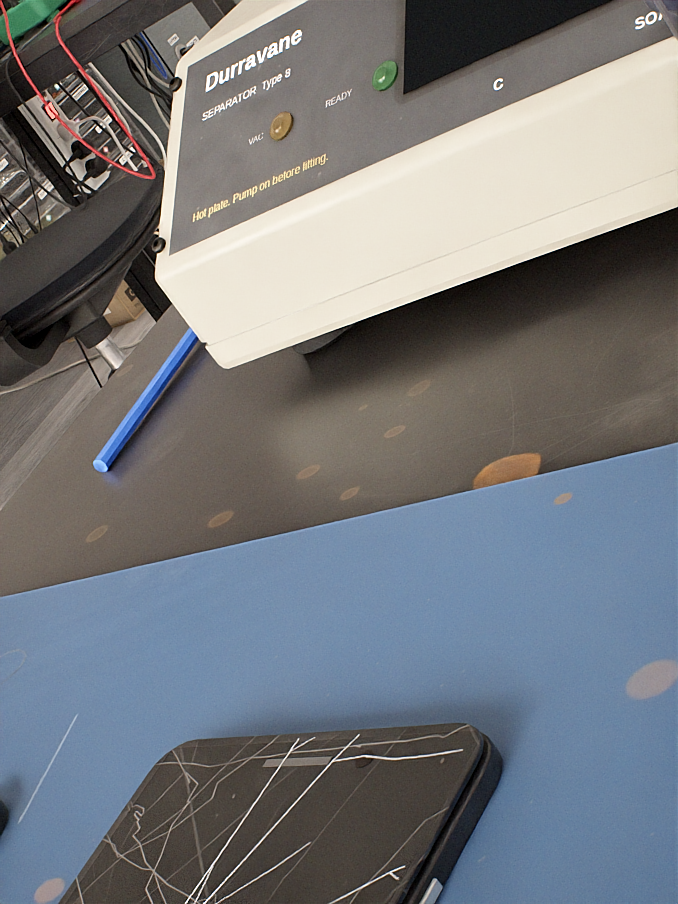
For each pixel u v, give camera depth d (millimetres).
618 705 204
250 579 301
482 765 205
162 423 416
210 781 239
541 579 239
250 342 378
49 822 271
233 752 242
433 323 357
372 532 286
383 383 347
